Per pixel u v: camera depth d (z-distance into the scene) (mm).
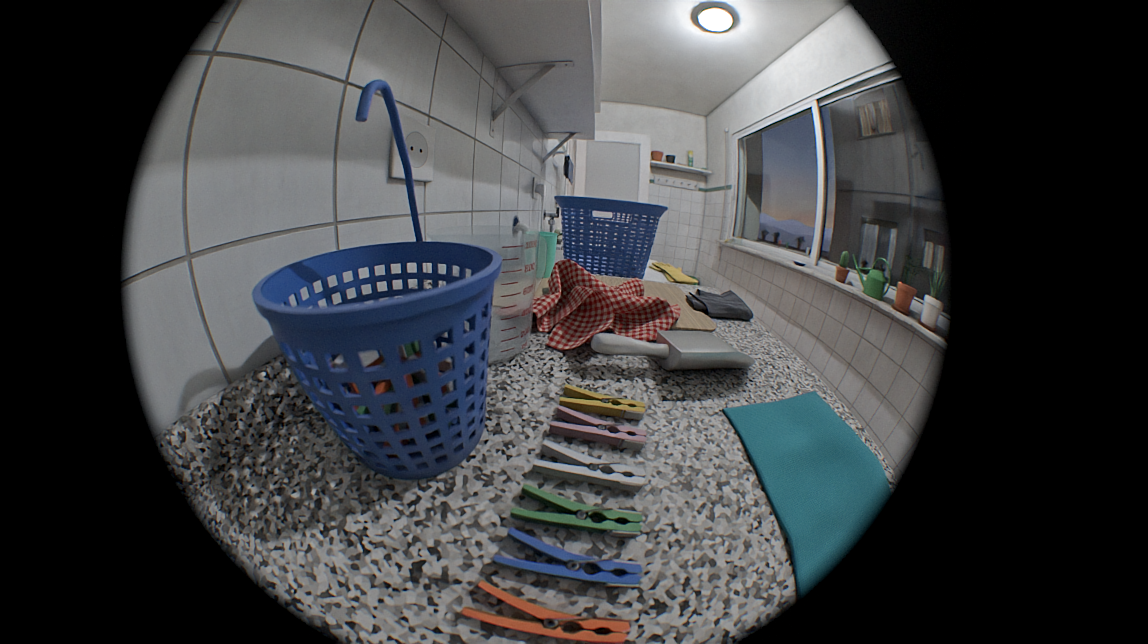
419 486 101
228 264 74
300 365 62
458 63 297
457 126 351
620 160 2398
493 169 525
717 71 1177
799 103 641
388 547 55
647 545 66
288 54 63
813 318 754
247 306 92
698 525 68
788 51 491
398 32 161
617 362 249
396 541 60
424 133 270
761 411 139
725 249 1960
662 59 1304
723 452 116
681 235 2634
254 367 93
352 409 73
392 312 67
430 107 274
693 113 2141
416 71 221
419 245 190
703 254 2486
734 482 88
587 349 276
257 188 90
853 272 487
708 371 219
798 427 100
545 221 1197
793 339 904
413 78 221
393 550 54
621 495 103
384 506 79
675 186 2483
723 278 1971
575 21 250
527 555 68
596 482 113
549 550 66
